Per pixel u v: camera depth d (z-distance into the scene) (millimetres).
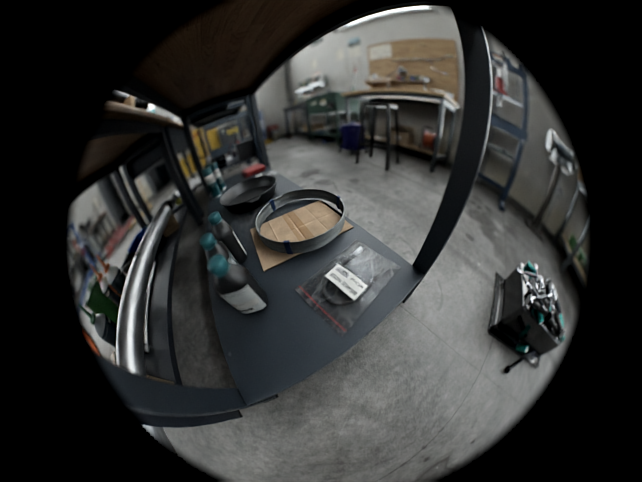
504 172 886
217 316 289
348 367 343
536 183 516
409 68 1021
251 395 171
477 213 810
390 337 392
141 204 565
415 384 271
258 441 147
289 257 410
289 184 768
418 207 866
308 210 565
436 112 1233
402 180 1163
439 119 945
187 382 236
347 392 288
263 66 398
